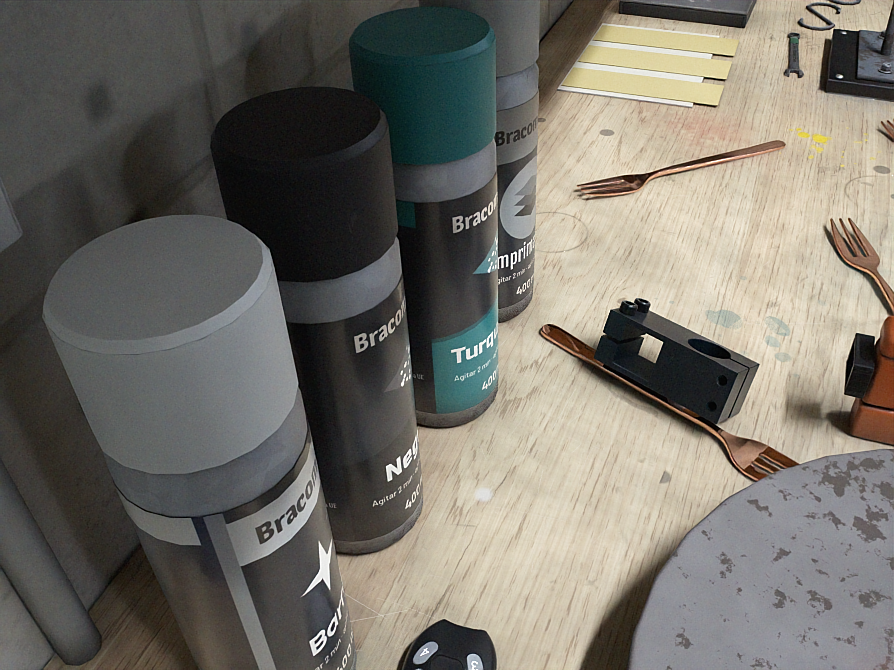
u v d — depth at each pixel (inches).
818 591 13.82
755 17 37.96
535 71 18.50
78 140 13.50
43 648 15.15
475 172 15.42
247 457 10.03
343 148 11.44
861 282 22.76
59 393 14.28
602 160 28.35
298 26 18.82
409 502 16.45
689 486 17.69
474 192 15.65
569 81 33.02
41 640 15.05
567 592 15.89
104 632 15.58
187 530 10.30
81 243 14.05
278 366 9.86
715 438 18.69
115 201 14.60
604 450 18.56
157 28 14.64
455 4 16.79
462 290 16.83
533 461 18.40
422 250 16.08
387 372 14.10
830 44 35.35
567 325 21.86
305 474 11.09
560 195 26.74
